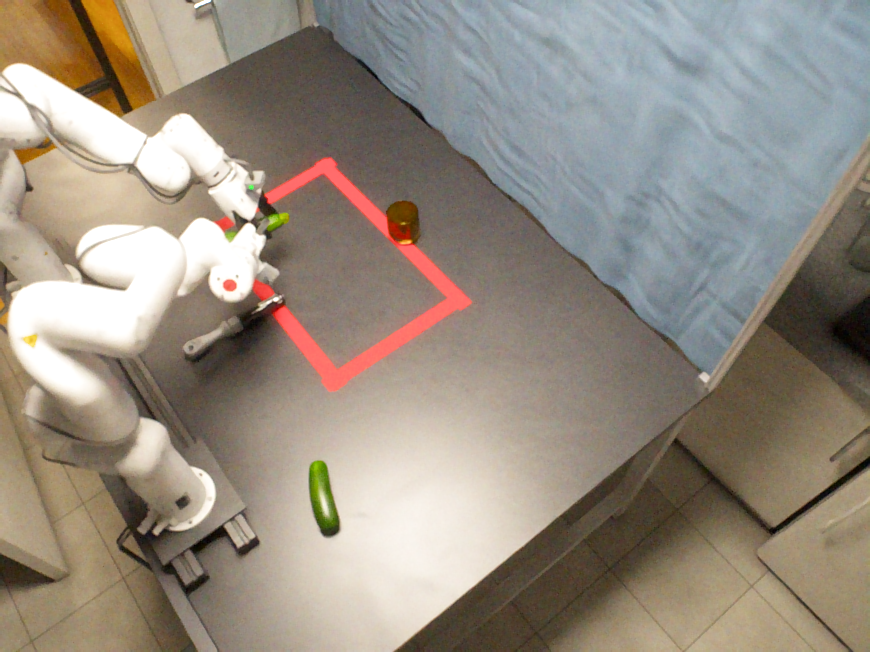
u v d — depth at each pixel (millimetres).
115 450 1134
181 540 1370
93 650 2145
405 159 1917
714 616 2152
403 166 1905
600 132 1418
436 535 1410
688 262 1418
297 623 1334
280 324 1665
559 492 1448
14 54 3539
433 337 1638
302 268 1744
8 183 1445
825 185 1066
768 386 1797
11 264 1517
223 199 1500
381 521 1427
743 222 1247
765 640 2115
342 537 1413
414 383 1580
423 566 1381
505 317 1660
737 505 2320
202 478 1421
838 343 1574
